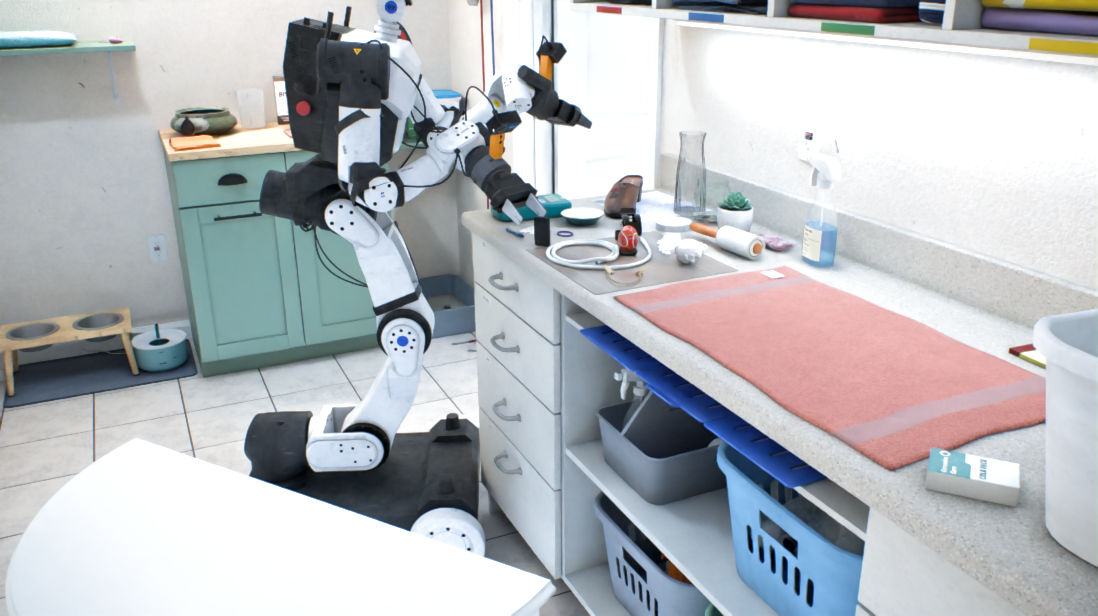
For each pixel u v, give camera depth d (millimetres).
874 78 1848
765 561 1554
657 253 2026
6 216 3559
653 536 1786
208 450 3071
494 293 2318
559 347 2035
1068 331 1011
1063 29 1193
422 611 1108
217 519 1297
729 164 2335
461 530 2344
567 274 1895
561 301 2000
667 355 1532
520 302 2166
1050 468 997
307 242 3539
